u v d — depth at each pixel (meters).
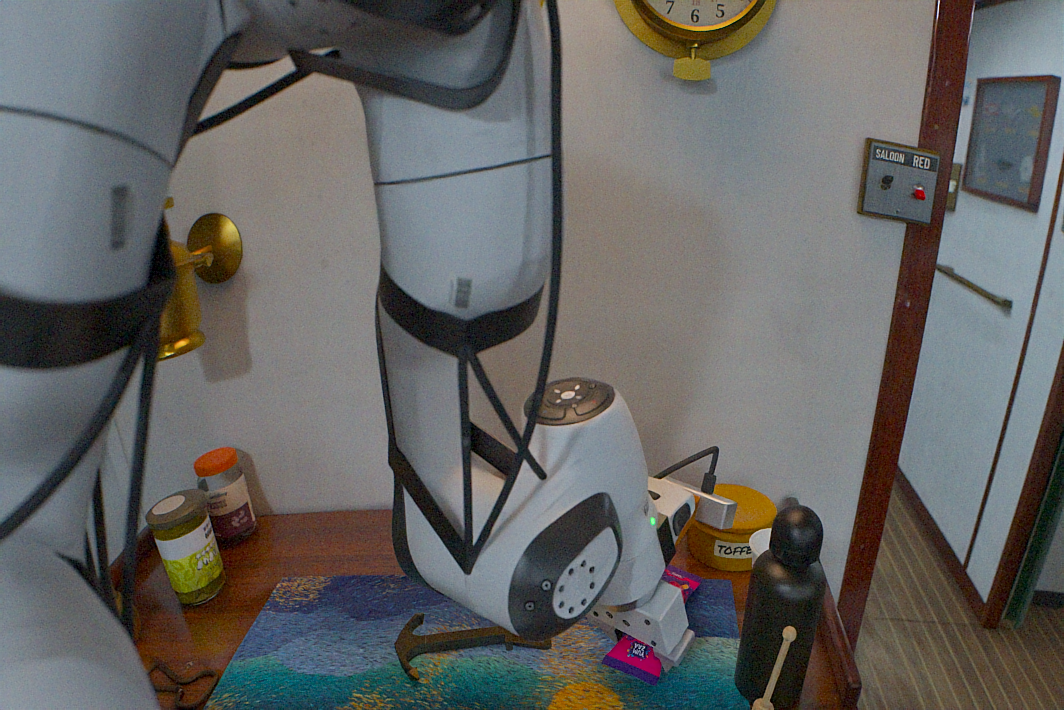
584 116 0.653
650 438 0.912
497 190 0.292
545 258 0.339
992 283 2.111
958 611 2.411
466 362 0.354
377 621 0.763
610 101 0.643
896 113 0.642
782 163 0.688
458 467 0.506
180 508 0.716
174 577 0.748
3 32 0.100
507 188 0.294
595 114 0.652
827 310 0.800
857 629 1.106
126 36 0.129
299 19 0.185
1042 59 1.543
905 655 2.204
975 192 2.071
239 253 0.710
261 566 0.846
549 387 0.480
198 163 0.631
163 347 0.630
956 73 0.599
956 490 2.536
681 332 0.821
